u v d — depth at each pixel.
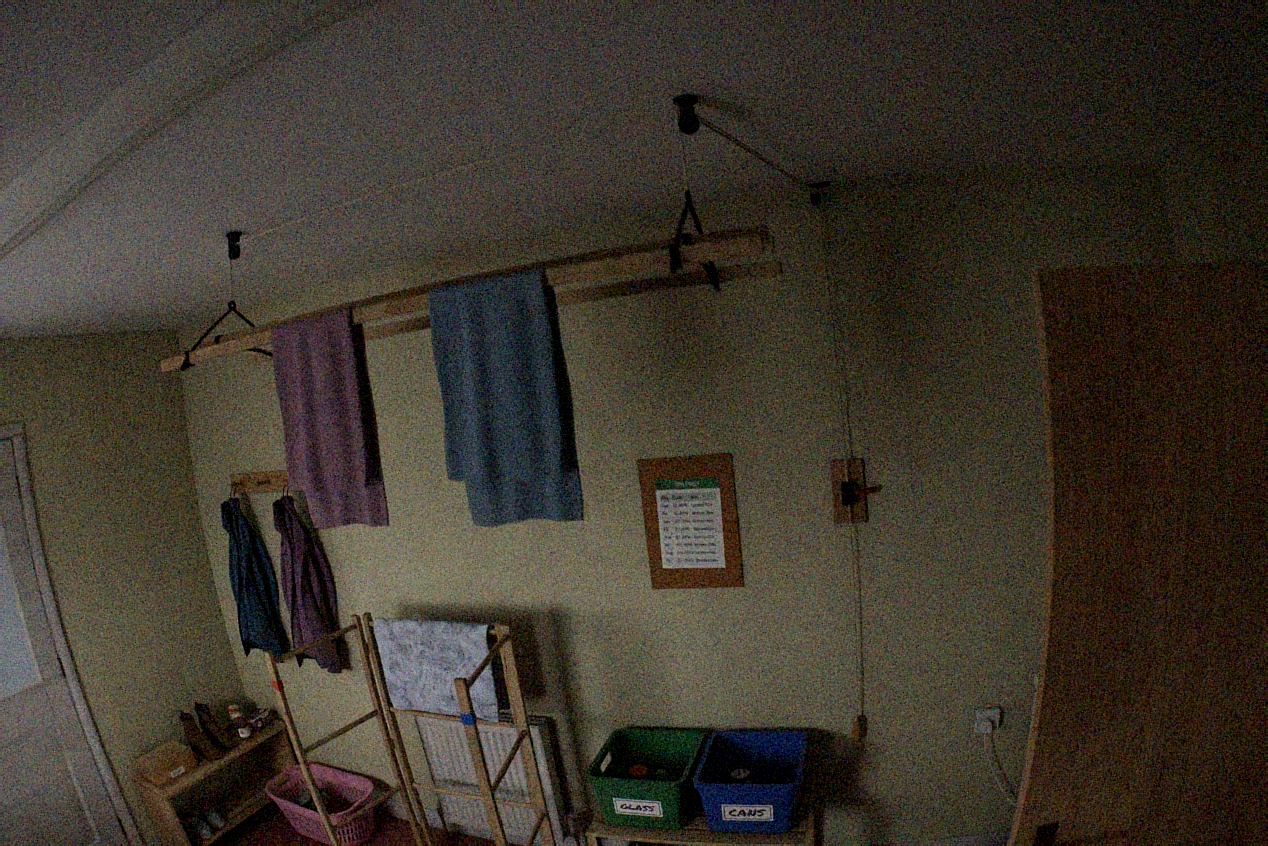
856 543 2.093
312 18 0.570
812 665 2.169
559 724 2.462
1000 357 1.912
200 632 2.807
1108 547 0.863
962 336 1.940
